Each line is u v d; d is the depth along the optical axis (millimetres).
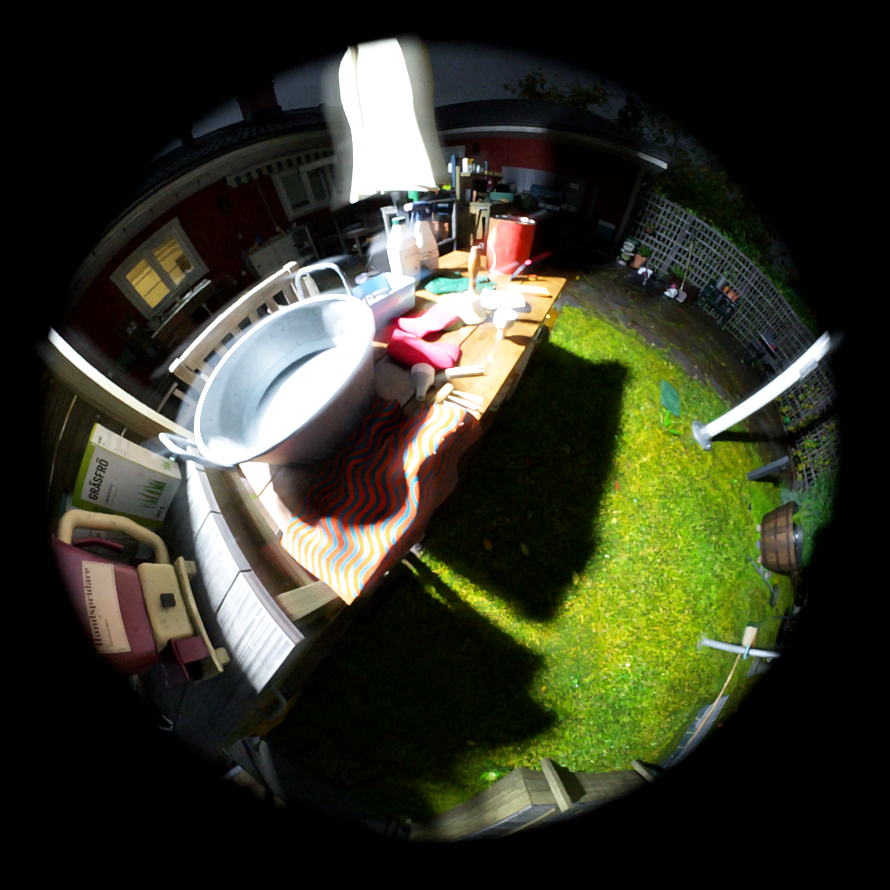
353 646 703
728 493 763
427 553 904
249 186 1176
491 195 1799
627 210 1930
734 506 700
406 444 249
